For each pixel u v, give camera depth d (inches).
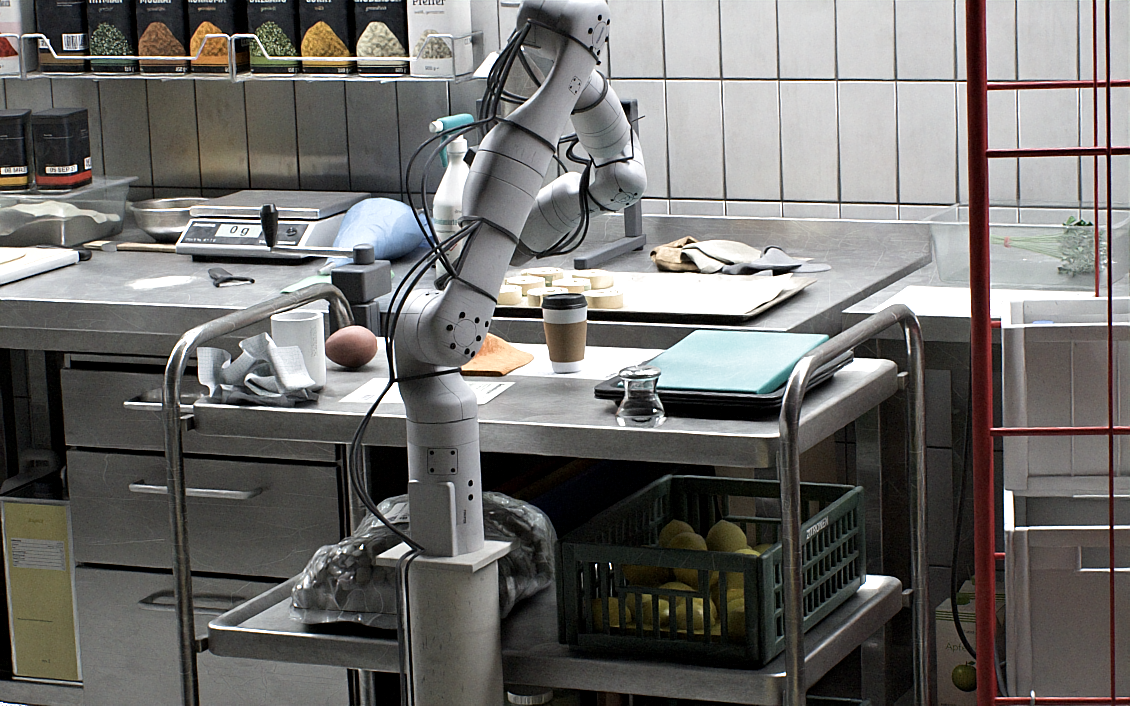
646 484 215.72
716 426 161.61
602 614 165.18
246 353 171.46
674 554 162.69
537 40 159.71
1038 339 163.46
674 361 170.35
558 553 165.41
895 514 210.20
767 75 211.67
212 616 203.93
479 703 160.16
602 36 159.96
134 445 203.82
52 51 228.11
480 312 157.20
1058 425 164.48
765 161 212.91
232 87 228.44
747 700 159.91
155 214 223.90
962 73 206.18
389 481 204.62
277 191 223.48
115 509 205.37
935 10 206.11
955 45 206.09
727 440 157.58
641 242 213.19
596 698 202.77
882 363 173.69
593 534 169.12
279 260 215.51
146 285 207.52
